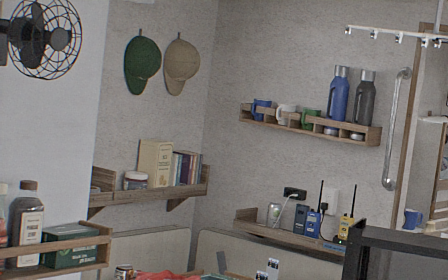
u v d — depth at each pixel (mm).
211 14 5386
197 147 5487
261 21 5298
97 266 2521
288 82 5244
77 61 2481
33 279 2361
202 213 5532
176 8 5162
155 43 4985
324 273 5098
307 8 5170
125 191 4875
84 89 2516
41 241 2441
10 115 2347
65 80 2461
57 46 2174
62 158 2498
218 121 5453
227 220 5461
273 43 5272
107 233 2536
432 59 6164
